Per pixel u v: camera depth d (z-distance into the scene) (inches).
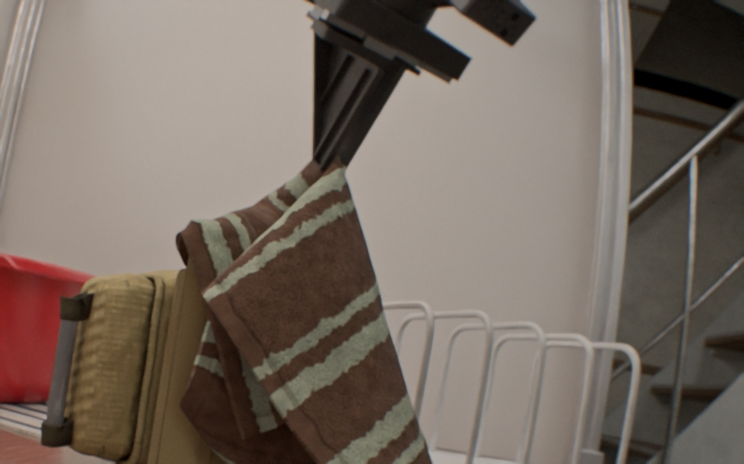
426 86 39.82
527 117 38.12
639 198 59.66
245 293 15.09
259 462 16.52
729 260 83.66
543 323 37.76
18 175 47.32
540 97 37.89
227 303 15.06
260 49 42.74
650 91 87.13
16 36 46.31
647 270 87.54
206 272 16.32
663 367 86.54
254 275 15.20
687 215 85.70
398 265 40.15
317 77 17.07
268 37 42.61
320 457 14.31
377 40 15.00
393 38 14.87
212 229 16.64
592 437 35.41
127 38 45.34
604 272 35.40
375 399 15.07
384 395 15.19
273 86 42.45
